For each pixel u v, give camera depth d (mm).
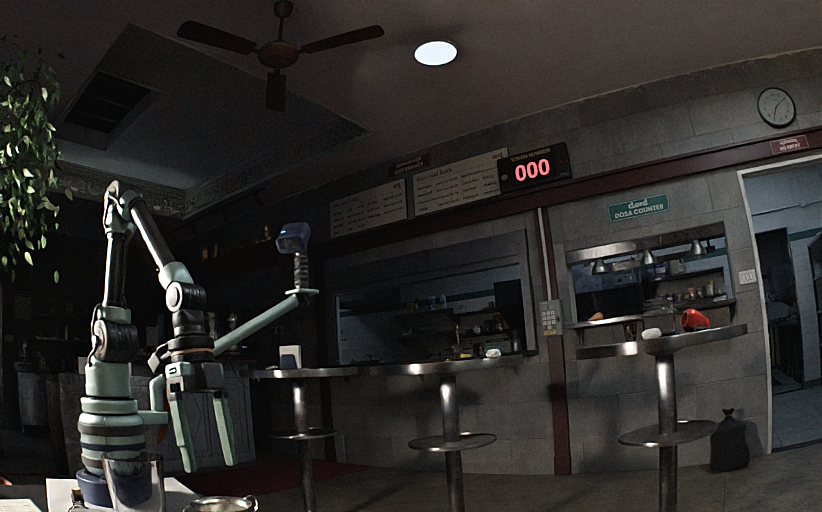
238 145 5091
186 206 6194
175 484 851
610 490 2868
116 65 3222
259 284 5826
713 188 3197
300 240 1053
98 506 607
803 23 2446
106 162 4902
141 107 4096
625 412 3359
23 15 1859
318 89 3514
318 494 3455
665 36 2925
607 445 3389
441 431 4198
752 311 2926
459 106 3964
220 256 5973
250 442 4804
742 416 2843
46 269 5646
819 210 4767
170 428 4055
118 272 752
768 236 9364
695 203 3269
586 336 3626
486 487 3446
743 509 1878
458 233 4379
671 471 1584
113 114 4288
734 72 3134
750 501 1948
